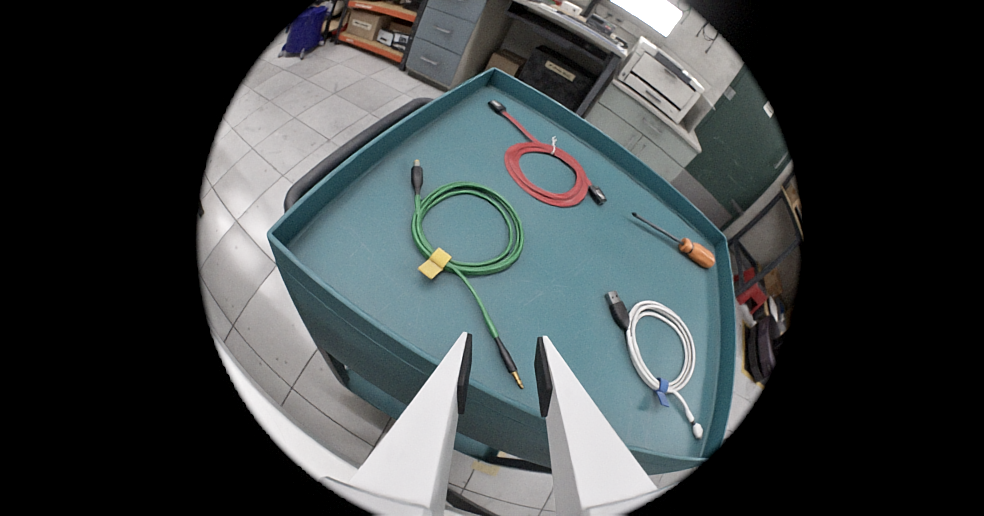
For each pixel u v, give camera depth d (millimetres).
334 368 464
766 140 1547
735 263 2234
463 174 305
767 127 1472
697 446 222
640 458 193
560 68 1780
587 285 287
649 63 1291
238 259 807
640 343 273
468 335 117
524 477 803
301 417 654
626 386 240
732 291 352
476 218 280
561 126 436
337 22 1795
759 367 1456
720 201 2114
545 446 239
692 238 428
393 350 185
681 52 1523
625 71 1395
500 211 293
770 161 1627
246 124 1093
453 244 256
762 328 1570
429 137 317
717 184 2039
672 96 1355
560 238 307
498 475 784
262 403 116
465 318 224
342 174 223
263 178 1012
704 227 438
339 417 716
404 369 210
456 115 357
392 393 332
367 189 252
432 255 232
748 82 1347
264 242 893
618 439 60
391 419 783
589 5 1512
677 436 225
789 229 1828
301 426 133
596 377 236
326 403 723
